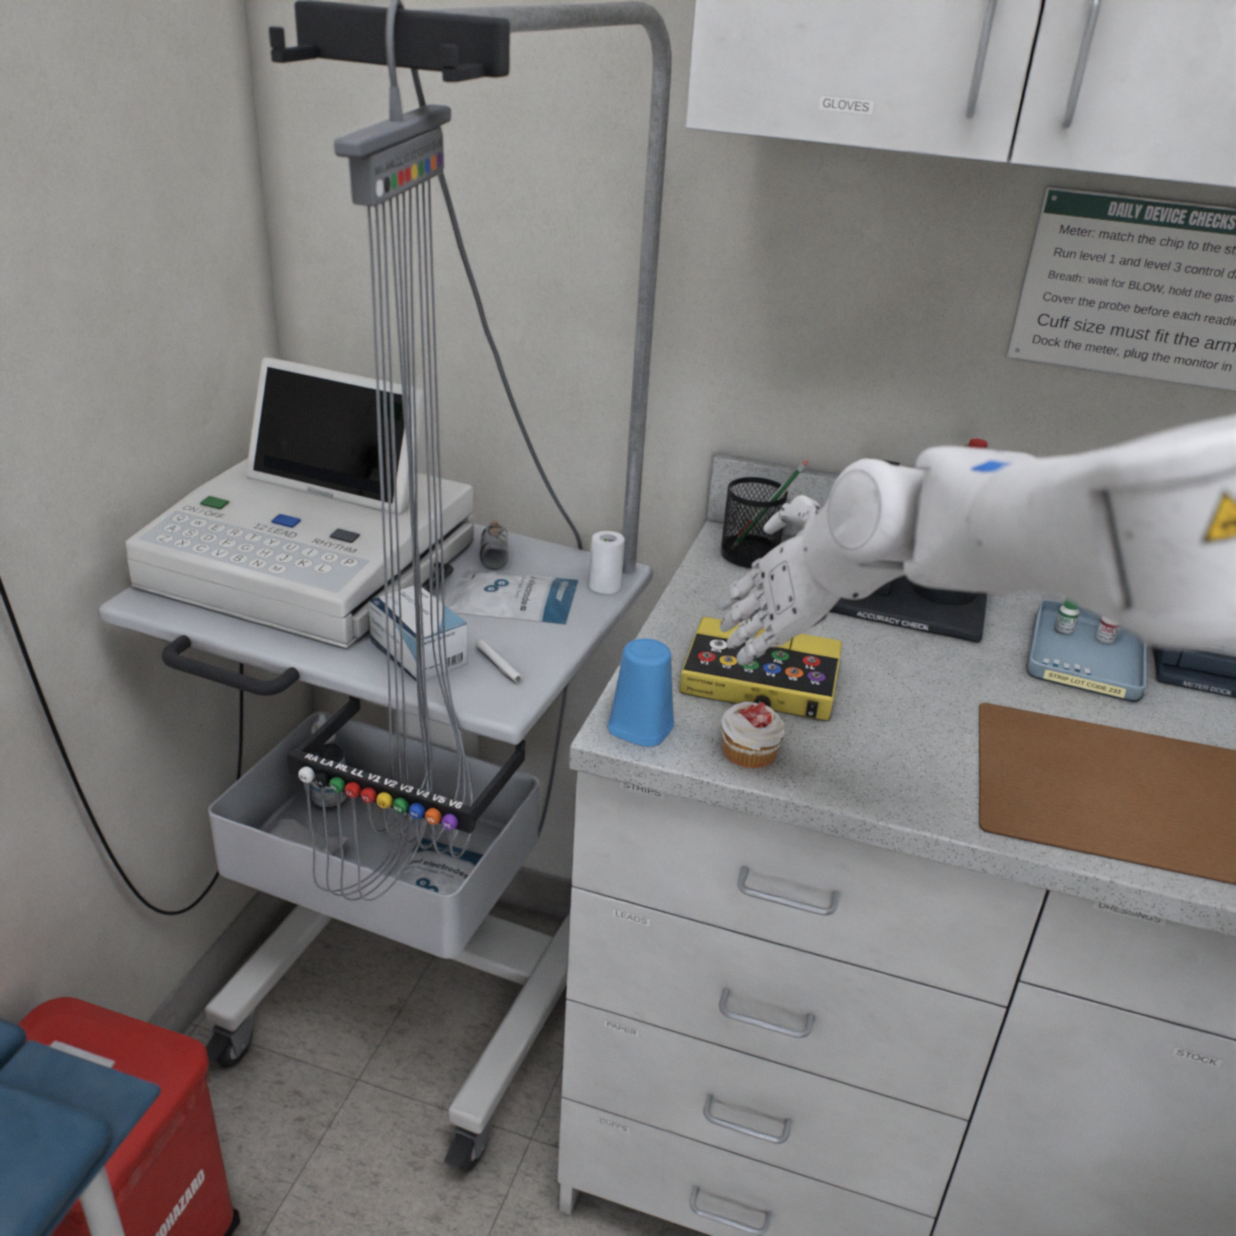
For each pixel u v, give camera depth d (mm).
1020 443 1516
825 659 1327
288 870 1615
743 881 1234
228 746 1904
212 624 1453
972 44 1029
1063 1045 1233
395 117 950
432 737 1785
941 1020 1271
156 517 1604
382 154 924
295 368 1568
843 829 1155
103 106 1355
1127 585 564
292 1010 2003
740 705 1214
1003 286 1430
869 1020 1305
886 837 1143
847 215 1447
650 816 1261
